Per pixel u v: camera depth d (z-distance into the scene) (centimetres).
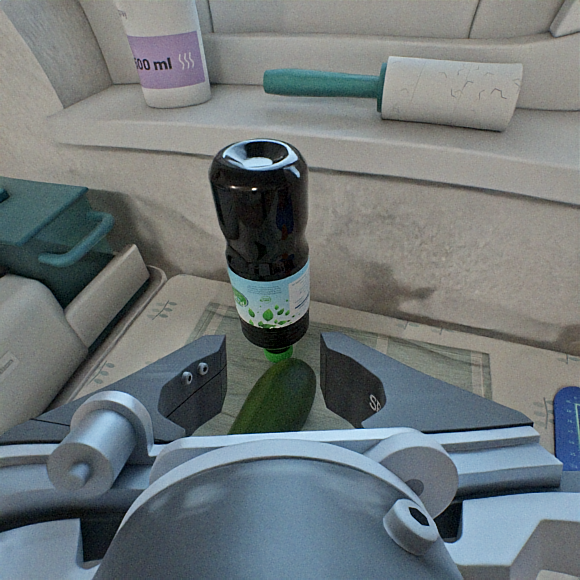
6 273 33.3
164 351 37.2
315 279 45.7
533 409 31.1
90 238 34.8
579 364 34.0
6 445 7.6
